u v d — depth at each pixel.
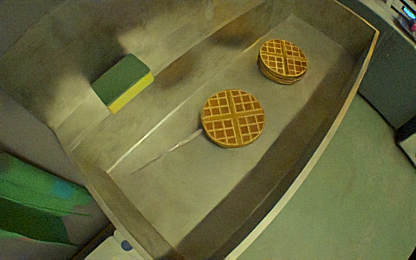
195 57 0.546
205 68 0.623
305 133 0.599
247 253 1.049
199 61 0.573
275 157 0.574
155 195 0.544
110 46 0.415
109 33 0.389
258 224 0.338
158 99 0.549
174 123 0.629
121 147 0.558
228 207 0.525
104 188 0.432
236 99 0.611
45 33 0.271
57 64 0.335
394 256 0.865
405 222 0.964
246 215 0.514
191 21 0.549
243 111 0.593
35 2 0.221
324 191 1.166
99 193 0.375
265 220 0.339
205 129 0.575
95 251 0.752
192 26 0.539
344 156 1.249
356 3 0.916
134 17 0.408
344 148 1.272
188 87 0.624
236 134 0.569
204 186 0.551
